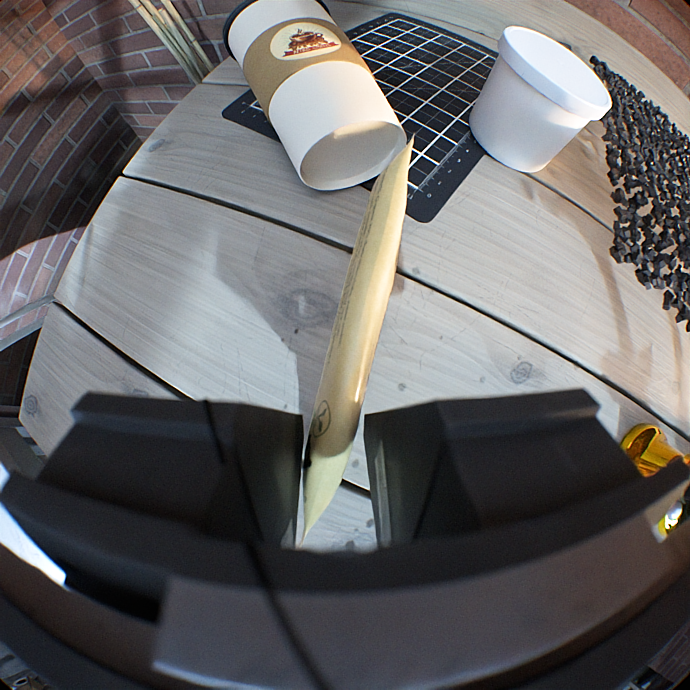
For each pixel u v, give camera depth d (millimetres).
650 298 164
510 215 176
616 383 157
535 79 104
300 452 112
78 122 530
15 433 182
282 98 132
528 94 118
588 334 163
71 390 169
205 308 173
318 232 178
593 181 180
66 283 182
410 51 203
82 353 172
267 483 52
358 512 153
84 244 186
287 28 122
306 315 170
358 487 165
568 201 178
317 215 179
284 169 186
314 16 127
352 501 154
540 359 162
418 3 205
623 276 168
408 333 167
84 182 681
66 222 687
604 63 139
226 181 187
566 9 118
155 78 481
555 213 176
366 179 176
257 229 180
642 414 152
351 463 158
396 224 114
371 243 112
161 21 221
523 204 177
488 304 168
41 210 571
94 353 172
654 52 86
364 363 108
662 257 107
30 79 270
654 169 116
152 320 173
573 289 167
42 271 667
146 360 170
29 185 486
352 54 129
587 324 164
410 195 177
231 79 207
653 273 111
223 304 173
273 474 58
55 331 176
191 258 179
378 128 137
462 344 165
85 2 171
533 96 117
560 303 166
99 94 532
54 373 171
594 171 182
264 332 170
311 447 108
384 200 115
